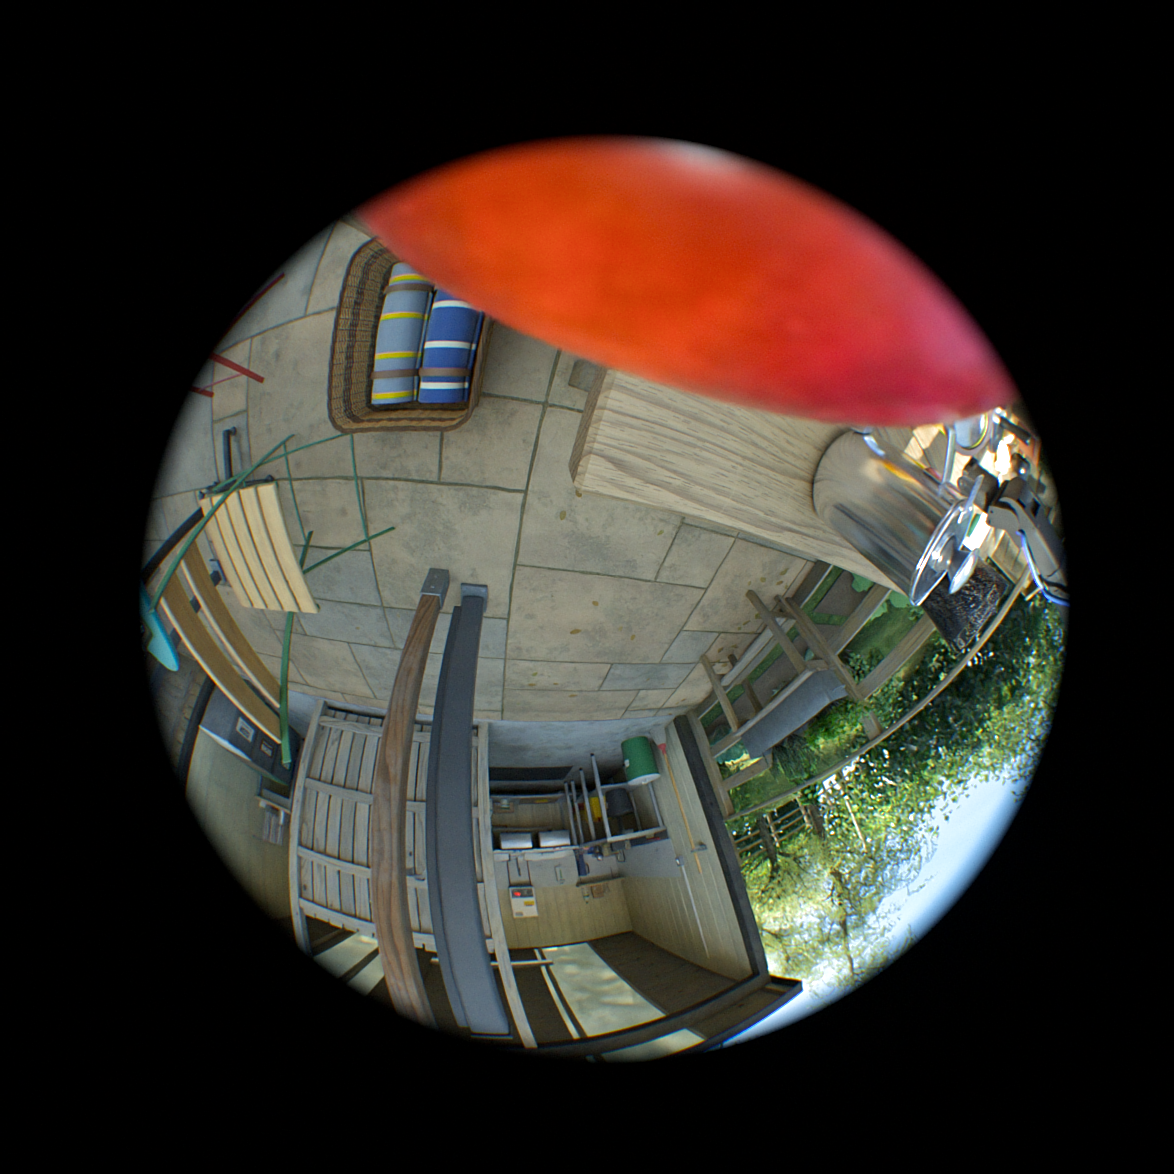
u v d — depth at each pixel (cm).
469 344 51.4
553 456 86.6
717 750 202.5
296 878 48.3
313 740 123.1
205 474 35.4
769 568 140.1
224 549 31.0
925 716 301.7
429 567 103.3
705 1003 50.9
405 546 94.9
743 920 107.2
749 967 76.1
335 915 46.6
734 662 183.0
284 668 40.3
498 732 205.2
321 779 110.3
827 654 127.3
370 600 106.1
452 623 103.0
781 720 119.2
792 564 141.6
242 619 86.8
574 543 110.2
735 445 14.8
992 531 32.2
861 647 281.4
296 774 155.0
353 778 123.6
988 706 177.7
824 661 119.0
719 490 16.8
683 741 225.6
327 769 117.6
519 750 236.3
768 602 159.2
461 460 80.5
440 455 77.9
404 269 28.1
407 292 33.6
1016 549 59.9
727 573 136.4
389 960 14.7
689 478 15.9
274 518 34.3
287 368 36.3
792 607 153.8
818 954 253.2
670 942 157.9
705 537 119.5
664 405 12.9
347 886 68.5
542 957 156.5
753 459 15.6
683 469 15.5
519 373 66.9
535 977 117.4
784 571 143.1
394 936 20.4
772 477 16.6
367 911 62.7
